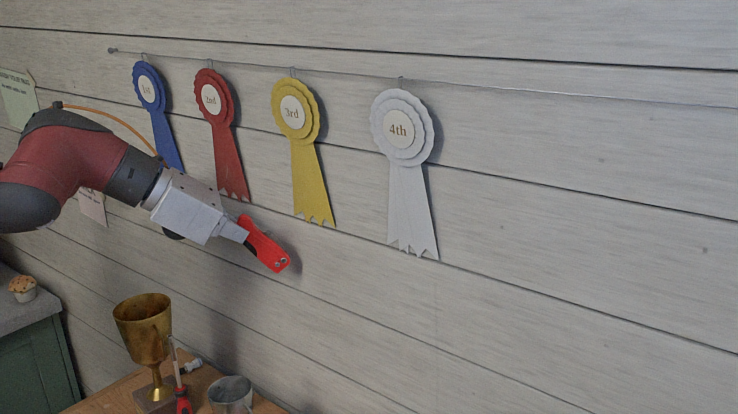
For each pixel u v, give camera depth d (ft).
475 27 2.359
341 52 2.843
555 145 2.296
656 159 2.078
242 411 3.320
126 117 4.340
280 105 3.119
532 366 2.691
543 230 2.443
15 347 6.142
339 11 2.774
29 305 6.142
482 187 2.568
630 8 1.986
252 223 3.347
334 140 3.055
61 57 4.691
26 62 5.124
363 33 2.723
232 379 3.472
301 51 3.010
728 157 1.938
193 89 3.706
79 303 6.102
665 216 2.119
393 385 3.353
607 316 2.384
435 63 2.527
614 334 2.384
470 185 2.604
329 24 2.837
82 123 2.956
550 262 2.469
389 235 2.999
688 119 1.977
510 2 2.238
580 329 2.475
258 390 4.335
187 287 4.548
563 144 2.274
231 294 4.169
